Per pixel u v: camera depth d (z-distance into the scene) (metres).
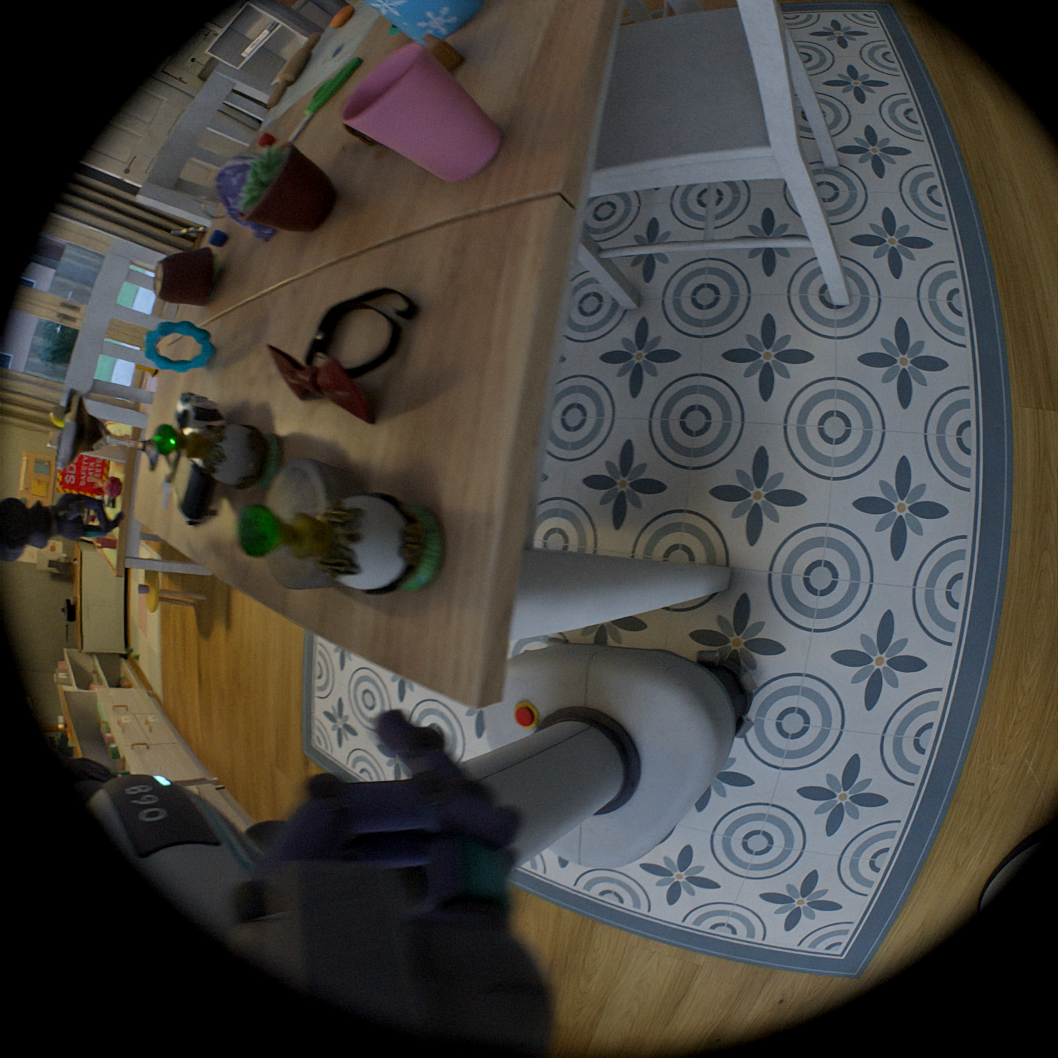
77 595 2.485
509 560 0.274
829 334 0.898
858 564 0.820
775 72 0.396
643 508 1.034
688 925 0.811
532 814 0.490
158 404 0.642
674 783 0.660
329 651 1.445
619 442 1.081
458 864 0.079
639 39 0.662
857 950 0.618
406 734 0.118
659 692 0.697
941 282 0.789
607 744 0.685
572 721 0.729
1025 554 0.660
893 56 0.842
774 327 0.954
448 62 0.375
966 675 0.681
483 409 0.283
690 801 0.650
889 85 0.851
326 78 0.590
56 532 0.371
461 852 0.082
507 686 0.817
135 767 1.556
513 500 0.273
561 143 0.292
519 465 0.276
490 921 0.067
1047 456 0.656
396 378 0.324
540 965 0.059
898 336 0.829
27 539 0.315
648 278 1.106
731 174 0.613
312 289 0.409
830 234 0.691
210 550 0.444
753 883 0.777
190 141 0.711
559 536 1.115
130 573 2.876
